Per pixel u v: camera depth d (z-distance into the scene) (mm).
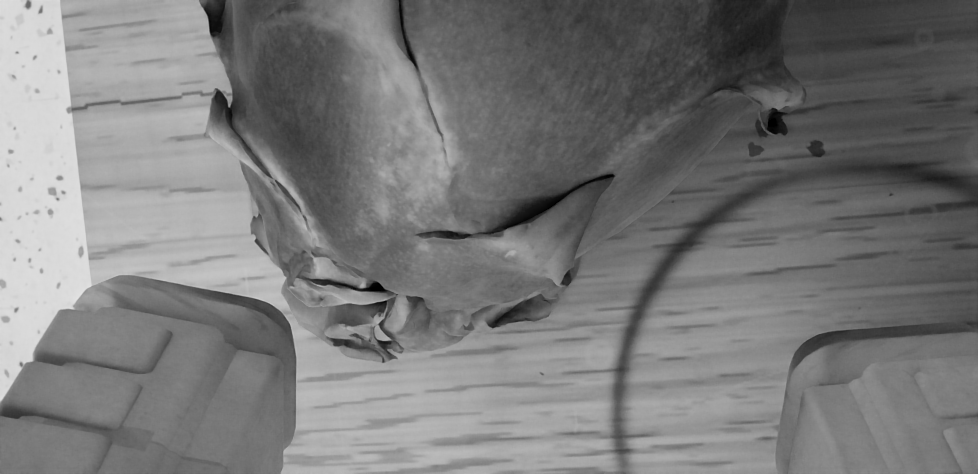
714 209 323
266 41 269
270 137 280
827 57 315
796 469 197
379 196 272
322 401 348
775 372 323
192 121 351
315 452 350
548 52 255
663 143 268
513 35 254
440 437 342
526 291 285
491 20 253
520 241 270
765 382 324
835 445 189
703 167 323
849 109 315
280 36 266
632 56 257
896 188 314
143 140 354
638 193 277
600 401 333
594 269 331
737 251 323
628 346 330
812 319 320
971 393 192
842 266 318
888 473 186
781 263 321
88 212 359
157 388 188
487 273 278
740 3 262
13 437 181
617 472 333
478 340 338
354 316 300
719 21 261
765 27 270
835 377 195
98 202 358
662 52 258
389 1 254
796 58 317
